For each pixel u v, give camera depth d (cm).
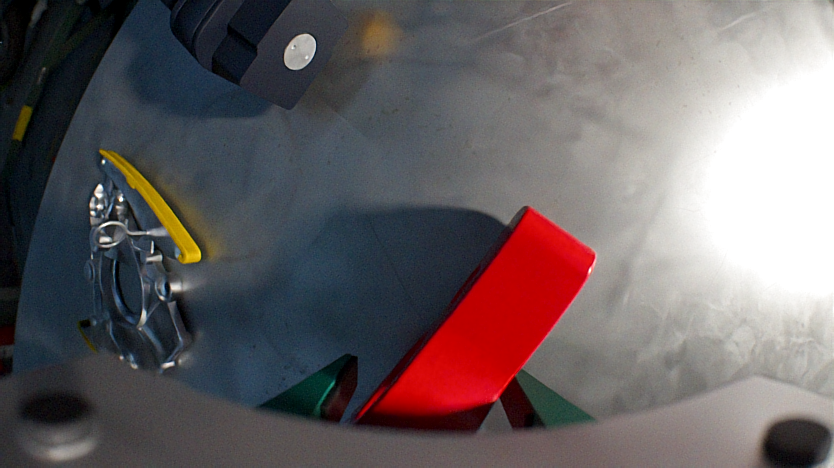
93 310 13.8
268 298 11.7
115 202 13.2
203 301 12.3
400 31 13.1
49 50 76.4
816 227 8.0
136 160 15.1
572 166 10.7
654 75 10.8
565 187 10.6
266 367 11.1
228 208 13.0
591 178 10.5
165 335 11.8
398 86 12.6
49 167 156.6
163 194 14.0
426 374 6.4
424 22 13.0
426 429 5.6
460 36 12.5
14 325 125.7
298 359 10.9
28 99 75.5
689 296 8.9
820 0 9.5
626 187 10.2
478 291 7.2
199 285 12.5
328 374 6.9
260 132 13.4
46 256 16.3
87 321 13.0
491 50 12.2
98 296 13.2
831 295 7.1
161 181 14.2
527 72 11.7
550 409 5.5
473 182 11.2
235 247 12.5
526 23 12.1
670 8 11.1
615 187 10.3
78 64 171.1
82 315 14.0
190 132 14.4
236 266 12.3
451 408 5.9
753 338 7.8
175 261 13.0
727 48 10.3
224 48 9.7
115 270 13.7
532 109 11.4
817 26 9.4
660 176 10.0
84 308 14.1
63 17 76.2
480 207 11.0
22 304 16.7
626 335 9.1
